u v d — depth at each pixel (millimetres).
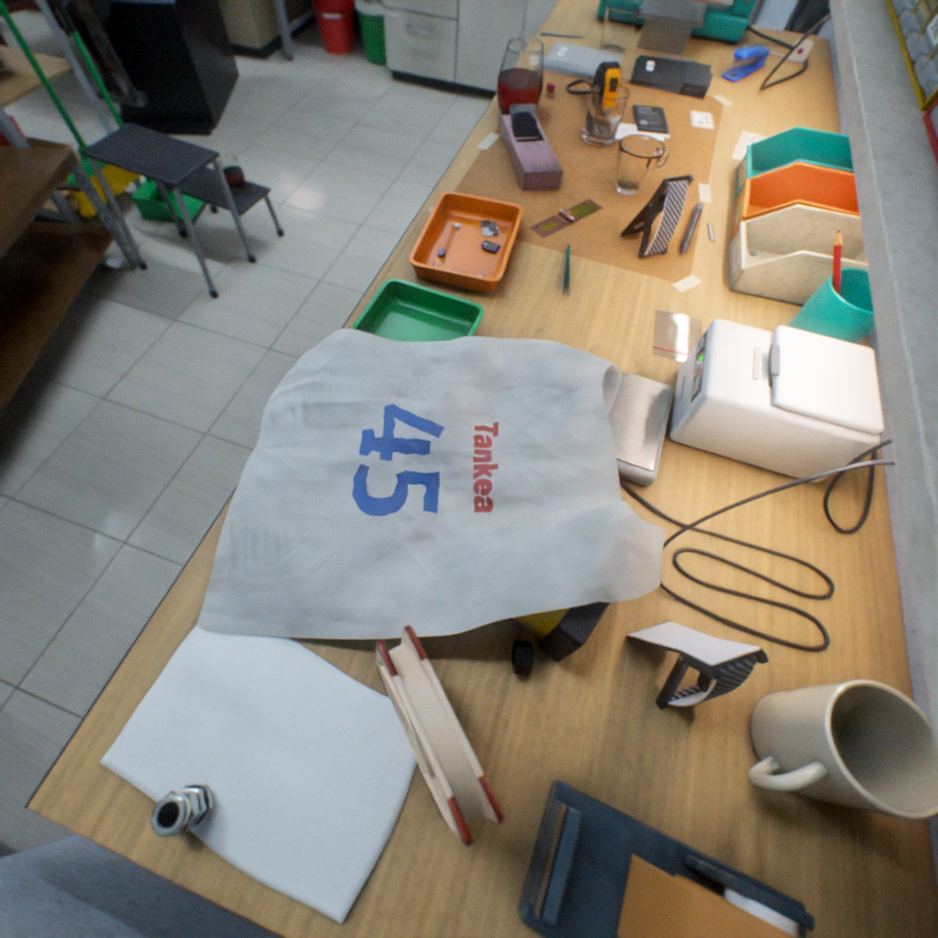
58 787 358
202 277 1941
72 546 1363
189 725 378
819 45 1100
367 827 349
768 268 621
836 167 693
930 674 196
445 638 420
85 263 1722
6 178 1498
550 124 877
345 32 2918
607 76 848
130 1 2074
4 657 1214
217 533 462
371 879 337
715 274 679
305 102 2689
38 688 1182
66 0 1737
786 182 721
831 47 1105
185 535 1391
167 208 2052
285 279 1950
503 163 806
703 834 356
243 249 2036
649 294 653
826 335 550
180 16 2146
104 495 1445
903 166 369
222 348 1754
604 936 309
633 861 315
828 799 333
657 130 869
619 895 319
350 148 2464
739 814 363
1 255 1365
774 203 749
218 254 2014
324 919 326
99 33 1899
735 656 321
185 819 318
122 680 395
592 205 751
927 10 459
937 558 210
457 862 343
